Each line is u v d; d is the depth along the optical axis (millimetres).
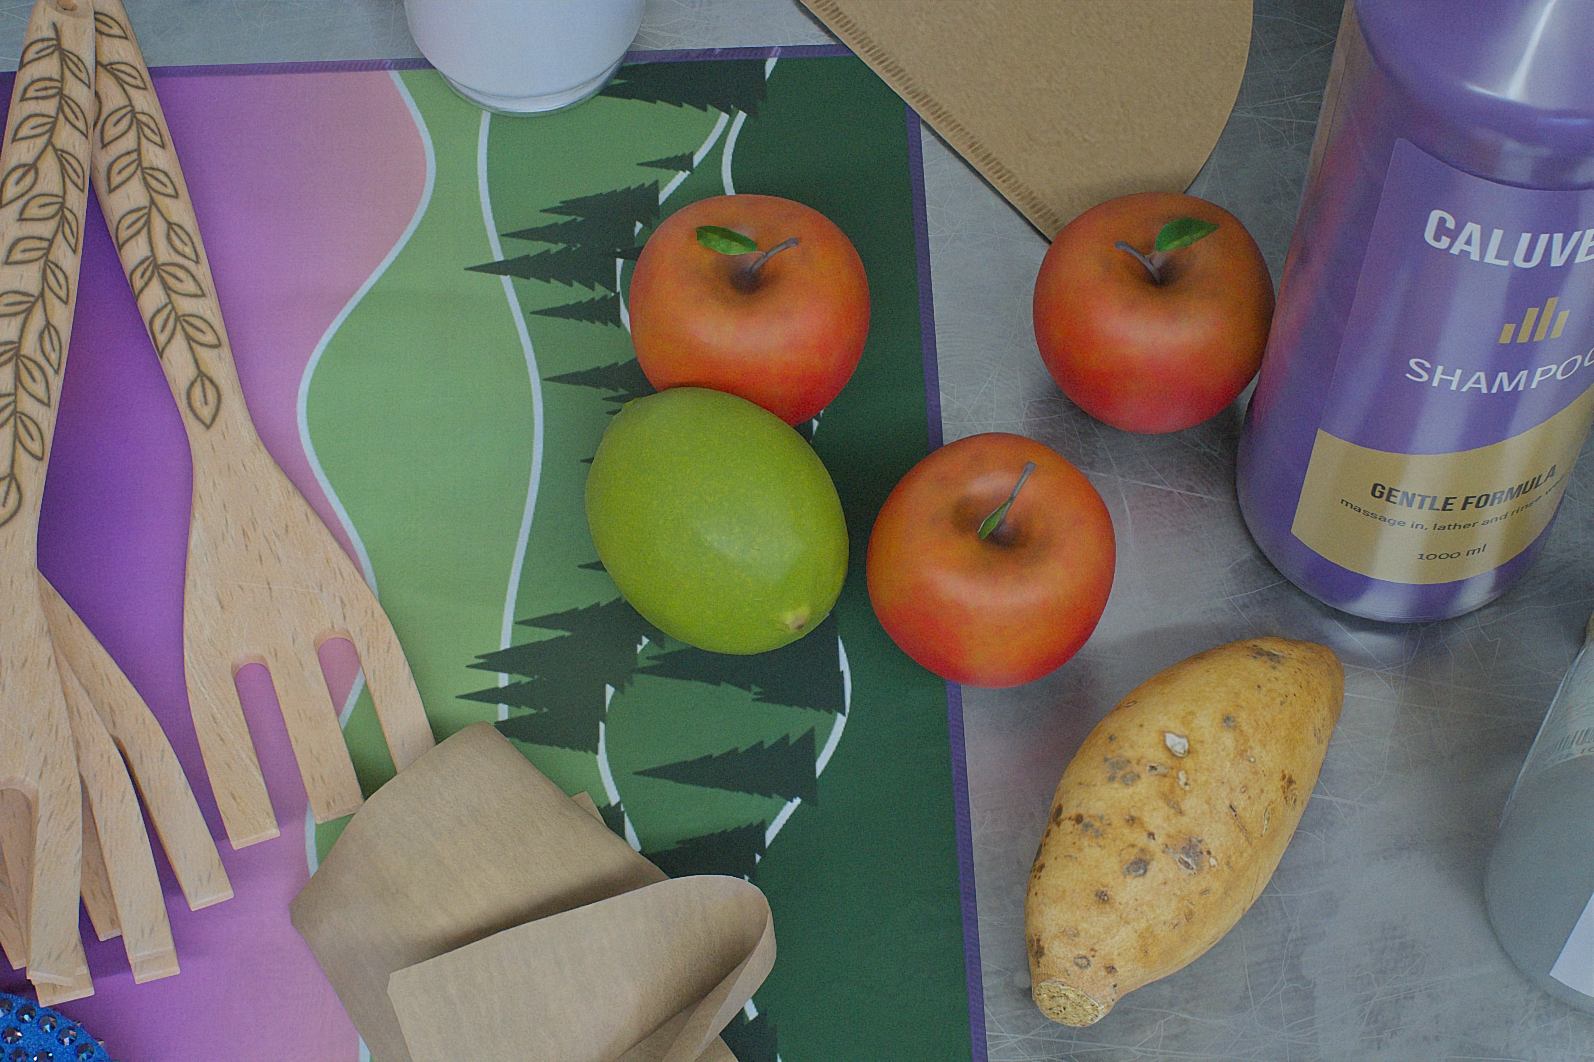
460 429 839
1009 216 873
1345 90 671
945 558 759
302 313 857
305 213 873
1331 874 779
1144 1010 763
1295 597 816
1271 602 816
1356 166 678
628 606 814
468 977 724
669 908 732
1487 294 681
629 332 854
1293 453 775
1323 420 752
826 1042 757
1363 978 766
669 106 890
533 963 727
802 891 776
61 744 760
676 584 766
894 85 892
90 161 853
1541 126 630
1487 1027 760
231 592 808
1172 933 735
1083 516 768
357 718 799
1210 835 736
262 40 903
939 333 855
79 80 860
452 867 749
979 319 857
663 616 775
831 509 774
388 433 839
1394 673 806
